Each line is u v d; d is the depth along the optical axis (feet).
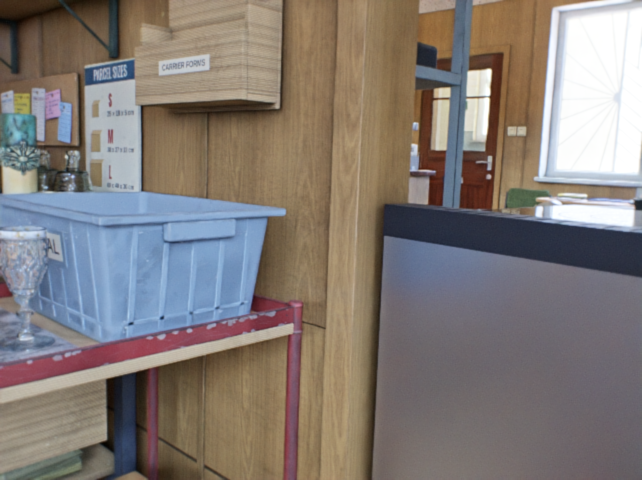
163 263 2.956
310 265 3.767
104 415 4.484
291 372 3.498
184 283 3.075
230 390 4.409
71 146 5.837
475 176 20.536
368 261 3.549
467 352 3.091
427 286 3.260
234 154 4.190
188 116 4.521
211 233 3.041
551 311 2.737
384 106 3.488
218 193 4.341
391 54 3.478
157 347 2.824
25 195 3.709
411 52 3.605
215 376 4.522
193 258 3.074
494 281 2.949
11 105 6.597
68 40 5.727
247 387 4.274
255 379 4.208
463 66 4.850
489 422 3.017
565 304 2.685
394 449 3.512
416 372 3.353
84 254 2.871
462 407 3.135
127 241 2.797
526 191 18.828
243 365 4.287
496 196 20.014
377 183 3.524
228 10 4.050
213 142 4.339
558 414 2.740
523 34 19.068
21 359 2.419
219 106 4.186
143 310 2.942
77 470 5.099
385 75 3.462
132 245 2.817
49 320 3.313
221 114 4.255
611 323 2.539
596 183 17.762
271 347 4.071
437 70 4.621
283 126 3.843
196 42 3.860
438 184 21.538
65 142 5.793
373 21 3.338
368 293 3.584
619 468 2.550
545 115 18.825
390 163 3.587
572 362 2.677
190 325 2.979
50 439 4.216
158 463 5.158
